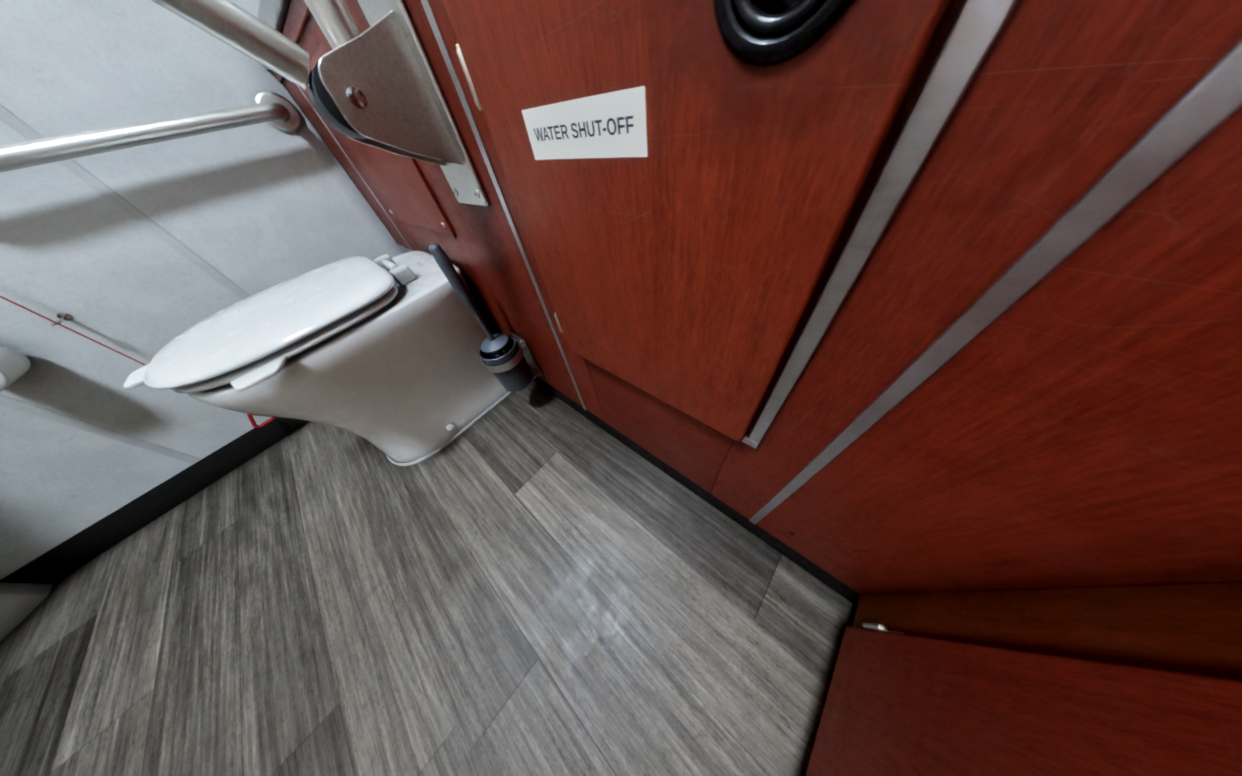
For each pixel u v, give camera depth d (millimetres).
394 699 454
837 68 105
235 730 450
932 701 218
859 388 205
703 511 592
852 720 278
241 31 206
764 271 176
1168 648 142
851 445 244
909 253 139
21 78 436
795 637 441
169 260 619
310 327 441
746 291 194
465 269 633
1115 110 84
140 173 550
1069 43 82
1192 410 111
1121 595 168
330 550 642
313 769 410
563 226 277
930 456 201
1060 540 178
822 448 269
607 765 380
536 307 506
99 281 565
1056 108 90
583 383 610
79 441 624
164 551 697
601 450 726
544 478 695
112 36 475
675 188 179
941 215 124
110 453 664
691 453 480
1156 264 96
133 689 506
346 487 755
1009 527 195
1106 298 108
